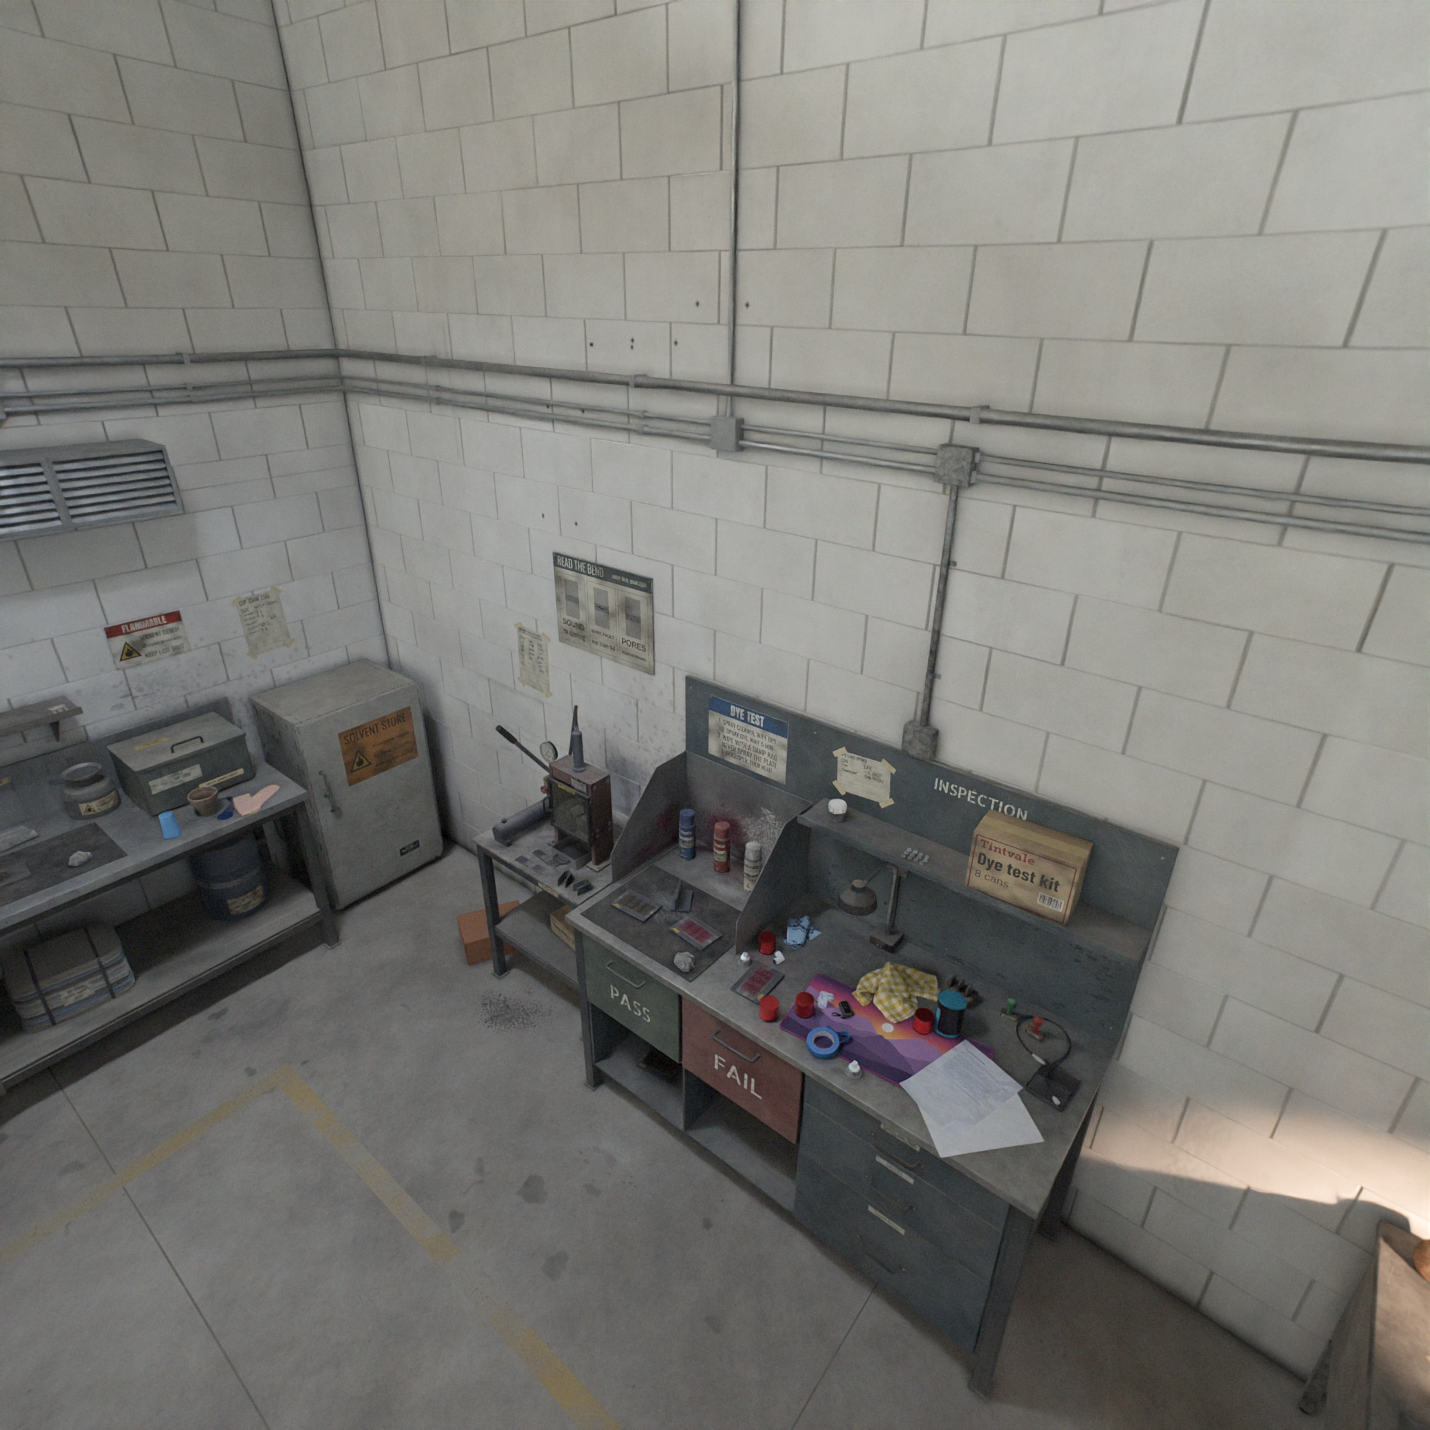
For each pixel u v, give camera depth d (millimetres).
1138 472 2027
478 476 3669
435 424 3741
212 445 3741
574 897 3352
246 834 3968
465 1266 2829
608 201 2746
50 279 3179
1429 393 1663
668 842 3453
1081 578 2195
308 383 3981
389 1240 2905
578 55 2635
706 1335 2650
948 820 2683
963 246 2108
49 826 3539
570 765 3476
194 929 3952
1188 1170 2583
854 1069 2439
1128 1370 2589
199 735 3761
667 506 3029
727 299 2586
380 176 3419
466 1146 3223
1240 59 1680
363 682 4333
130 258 3340
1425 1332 2020
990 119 1978
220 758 3740
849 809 2913
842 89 2166
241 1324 2679
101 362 3308
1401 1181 2201
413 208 3357
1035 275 2025
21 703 3472
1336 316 1709
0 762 3476
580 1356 2596
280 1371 2567
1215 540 1972
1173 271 1852
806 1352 2611
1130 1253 2831
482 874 3769
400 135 3266
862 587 2628
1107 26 1791
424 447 3852
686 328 2719
